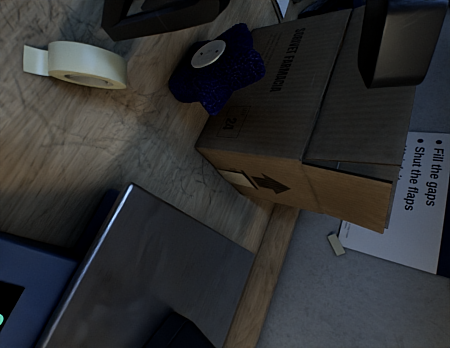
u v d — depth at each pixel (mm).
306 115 270
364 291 458
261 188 381
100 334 205
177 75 273
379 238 482
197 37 312
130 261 218
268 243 568
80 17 203
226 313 380
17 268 170
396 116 214
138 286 230
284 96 300
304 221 573
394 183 349
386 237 477
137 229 219
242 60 243
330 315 466
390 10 105
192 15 103
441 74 576
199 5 99
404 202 489
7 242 167
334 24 316
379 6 115
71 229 225
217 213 412
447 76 567
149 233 231
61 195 214
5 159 179
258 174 332
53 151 204
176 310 281
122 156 255
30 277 174
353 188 245
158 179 298
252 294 532
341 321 453
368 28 134
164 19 109
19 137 184
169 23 109
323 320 467
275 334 495
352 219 328
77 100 212
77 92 211
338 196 282
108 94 233
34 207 199
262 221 564
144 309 241
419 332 395
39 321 178
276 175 309
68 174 216
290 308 504
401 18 106
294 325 486
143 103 265
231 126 319
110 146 243
